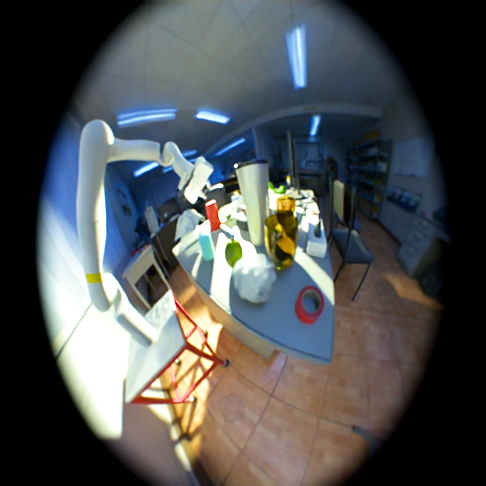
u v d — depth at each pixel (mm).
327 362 55
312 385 245
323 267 173
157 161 240
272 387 340
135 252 766
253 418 195
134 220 1730
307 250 214
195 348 290
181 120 1261
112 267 306
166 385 271
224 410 240
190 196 440
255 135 2736
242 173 211
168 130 1265
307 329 104
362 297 423
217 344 662
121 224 773
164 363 157
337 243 573
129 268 461
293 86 824
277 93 1136
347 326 378
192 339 687
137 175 1586
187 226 338
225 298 189
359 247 399
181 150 2678
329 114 1044
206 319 865
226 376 446
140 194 2679
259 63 473
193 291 1183
